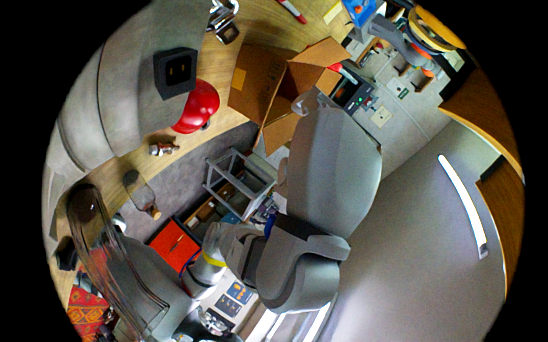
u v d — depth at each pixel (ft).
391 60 3.098
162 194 4.542
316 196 0.272
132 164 0.507
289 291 0.259
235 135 6.645
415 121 4.376
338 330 3.329
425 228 3.071
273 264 0.289
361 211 0.325
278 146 1.166
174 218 6.126
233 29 0.351
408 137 5.128
